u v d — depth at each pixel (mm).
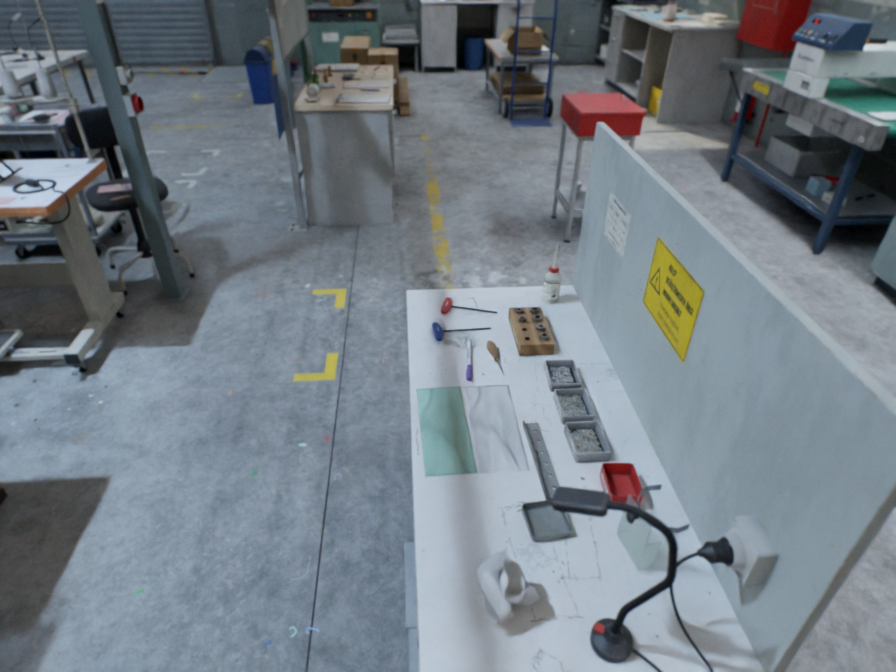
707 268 947
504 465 1146
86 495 2067
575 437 1194
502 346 1470
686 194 4399
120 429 2336
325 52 7650
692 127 5855
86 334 2654
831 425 680
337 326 2940
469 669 833
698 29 5495
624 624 887
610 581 945
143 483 2112
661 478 1121
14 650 1626
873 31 4060
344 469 2170
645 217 1183
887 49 3428
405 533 1944
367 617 1708
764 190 4472
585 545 1000
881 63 3465
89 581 1797
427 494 1088
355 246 3668
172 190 4421
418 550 990
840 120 3326
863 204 3647
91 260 2678
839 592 1778
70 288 3233
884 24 3966
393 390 2538
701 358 976
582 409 1273
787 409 758
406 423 2371
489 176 4695
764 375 805
